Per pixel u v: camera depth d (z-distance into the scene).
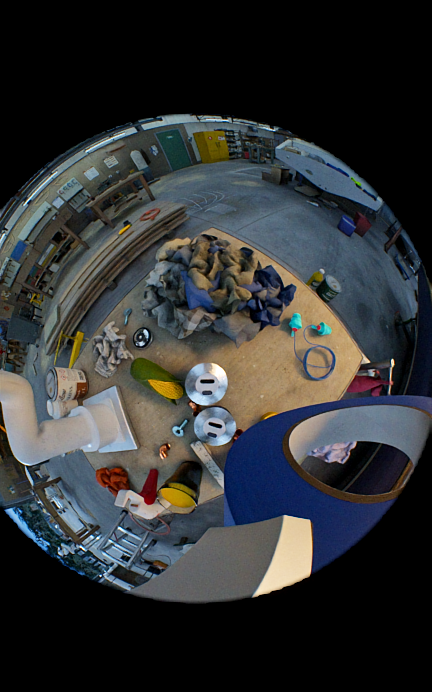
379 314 0.679
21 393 0.113
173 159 1.588
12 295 1.770
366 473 0.197
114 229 1.789
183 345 0.333
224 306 0.233
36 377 1.842
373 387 0.183
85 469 1.257
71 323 1.344
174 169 2.062
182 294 0.251
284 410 0.264
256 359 0.293
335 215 0.848
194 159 1.780
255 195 1.219
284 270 0.298
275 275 0.263
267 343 0.291
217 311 0.252
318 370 0.255
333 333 0.252
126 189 2.115
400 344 0.514
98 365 0.356
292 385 0.267
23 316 1.621
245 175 1.392
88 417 0.267
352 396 0.742
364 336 0.751
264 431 0.061
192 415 0.308
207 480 0.277
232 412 0.290
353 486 0.218
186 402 0.315
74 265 1.955
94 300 1.361
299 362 0.269
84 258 1.866
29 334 1.635
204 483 0.277
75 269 1.890
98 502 1.160
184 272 0.243
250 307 0.248
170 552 0.798
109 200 2.056
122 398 0.352
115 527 0.722
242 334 0.245
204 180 1.573
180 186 1.675
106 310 1.406
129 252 1.254
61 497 1.102
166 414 0.322
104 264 1.122
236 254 0.242
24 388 0.123
